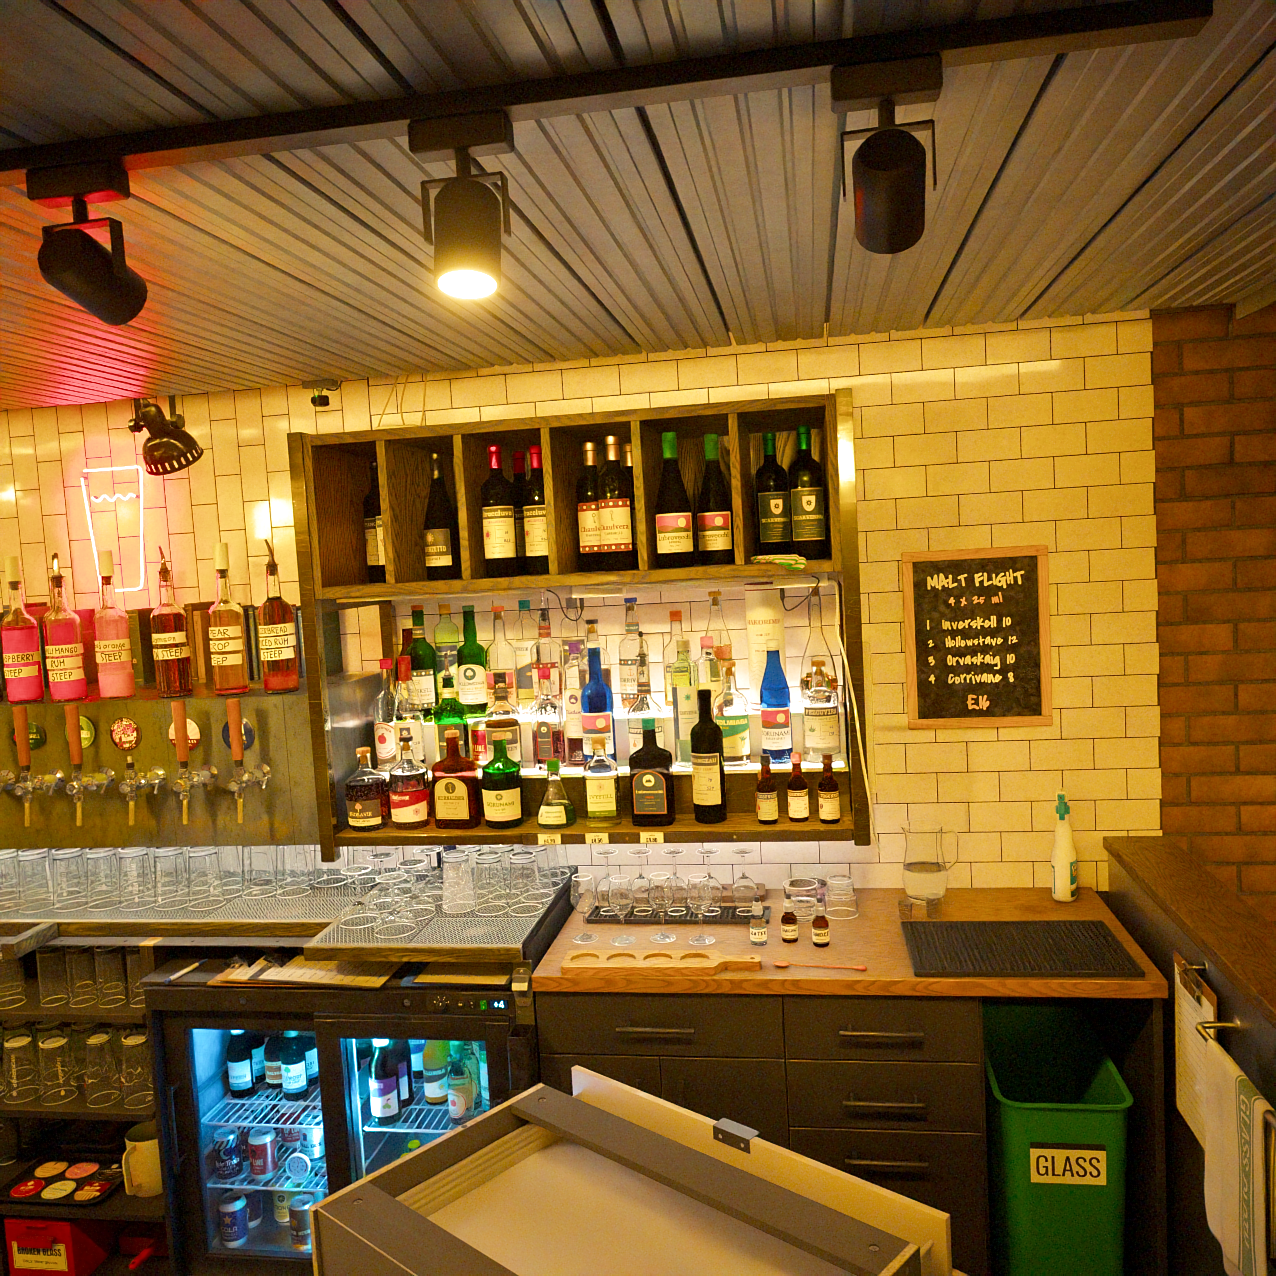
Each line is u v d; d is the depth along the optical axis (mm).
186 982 2557
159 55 859
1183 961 2059
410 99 959
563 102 944
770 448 2532
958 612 2730
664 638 2865
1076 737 2718
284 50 862
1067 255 1663
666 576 2359
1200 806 2686
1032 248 1609
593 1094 2114
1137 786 2704
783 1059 2316
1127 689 2688
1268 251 1711
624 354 2287
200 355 2043
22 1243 2754
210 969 2627
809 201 1324
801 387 2753
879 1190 1691
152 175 1125
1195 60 980
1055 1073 2738
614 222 1364
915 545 2741
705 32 873
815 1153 2320
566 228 1377
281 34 841
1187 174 1304
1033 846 2757
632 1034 2364
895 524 2744
